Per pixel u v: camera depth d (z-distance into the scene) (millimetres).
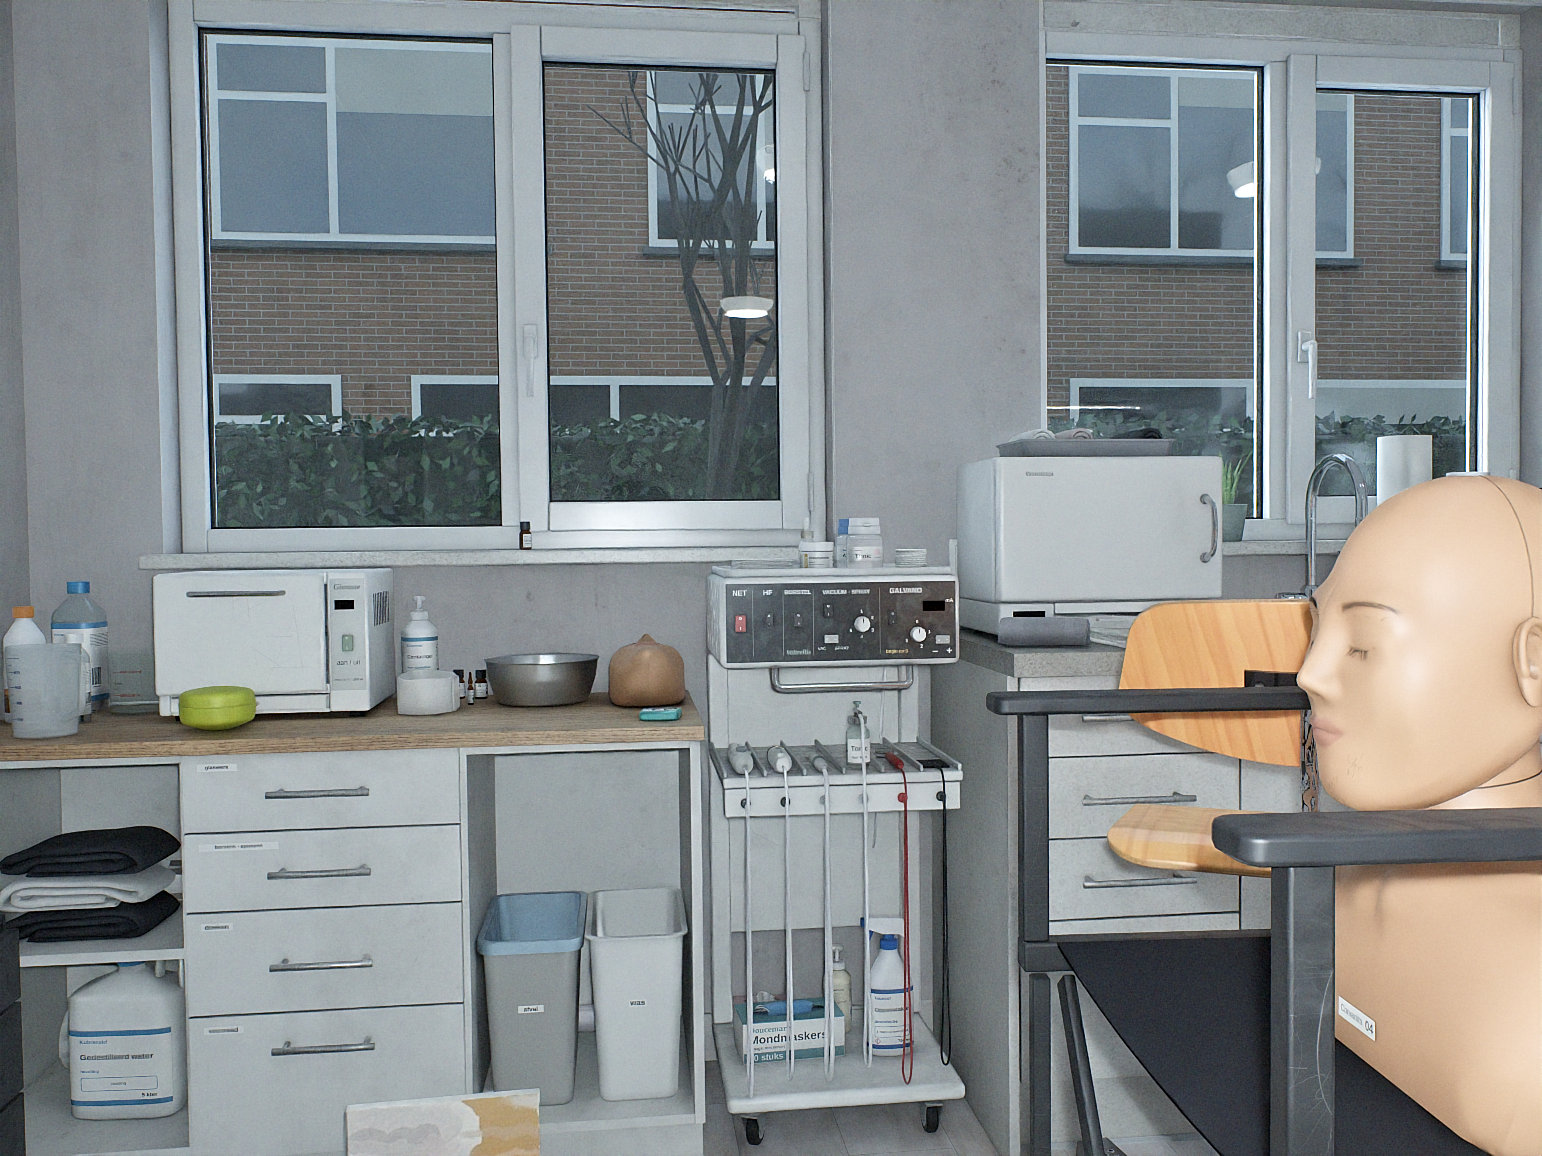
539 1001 2225
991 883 2298
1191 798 2188
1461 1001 784
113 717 2336
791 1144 2323
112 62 2501
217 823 2078
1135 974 1069
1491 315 2965
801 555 2327
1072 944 1129
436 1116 1707
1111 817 2217
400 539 2700
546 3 2869
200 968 2082
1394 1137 788
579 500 2757
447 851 2125
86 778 2510
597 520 2728
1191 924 2242
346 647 2279
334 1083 2114
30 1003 2363
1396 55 2939
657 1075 2262
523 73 2679
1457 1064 774
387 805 2110
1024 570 2365
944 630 2282
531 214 2690
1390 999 850
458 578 2615
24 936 2148
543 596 2637
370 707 2302
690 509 2751
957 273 2722
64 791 2506
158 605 2225
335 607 2282
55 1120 2212
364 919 2112
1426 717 821
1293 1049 611
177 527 2626
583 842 2634
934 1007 2739
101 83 2500
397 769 2110
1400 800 853
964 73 2710
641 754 2643
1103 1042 2229
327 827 2100
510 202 2705
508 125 2700
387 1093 2125
